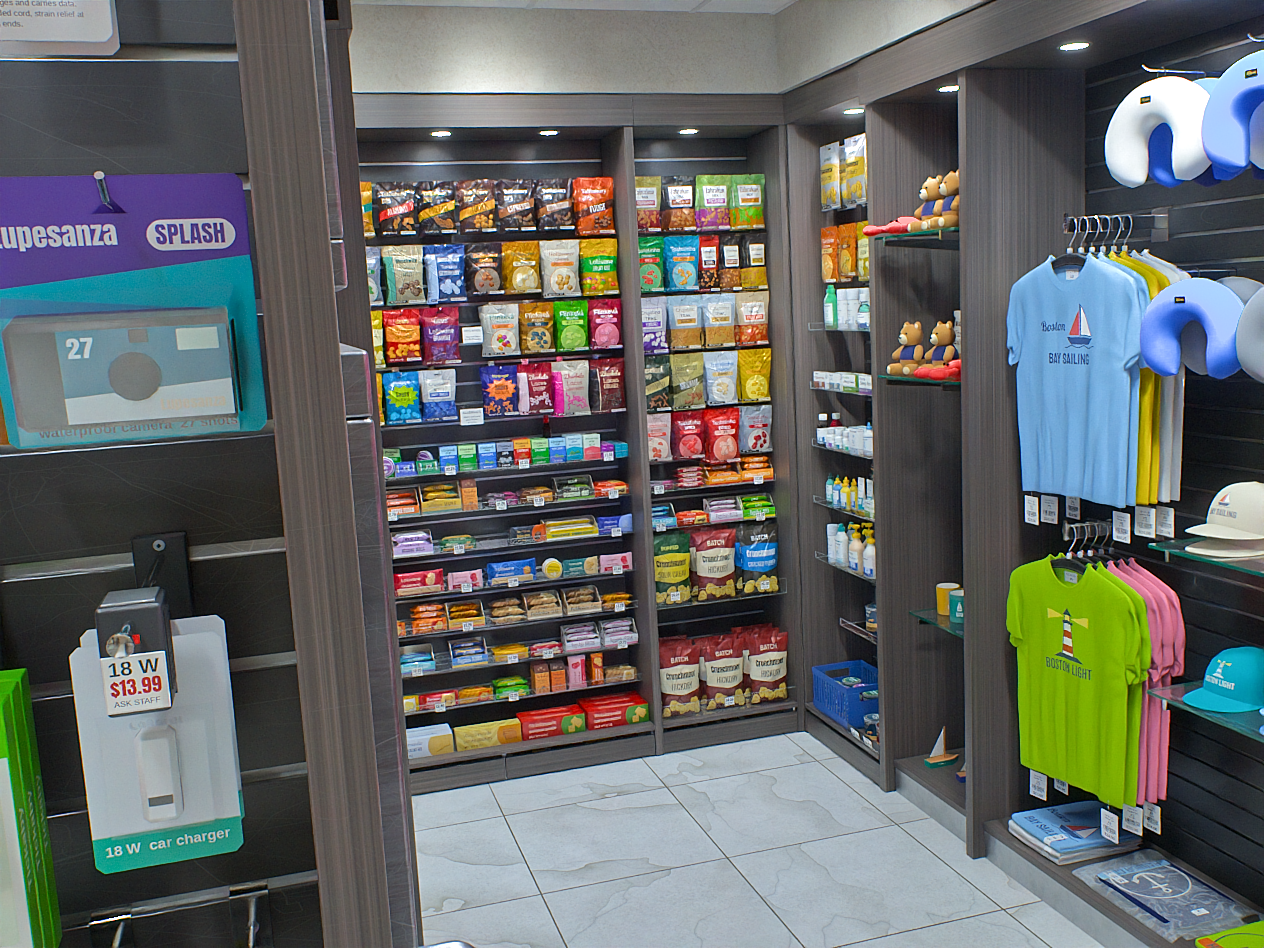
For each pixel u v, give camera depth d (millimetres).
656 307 4636
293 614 601
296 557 598
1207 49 3056
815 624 4847
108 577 738
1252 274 2984
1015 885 3573
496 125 4225
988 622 3649
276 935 798
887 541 4146
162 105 714
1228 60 2994
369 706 618
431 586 4522
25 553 722
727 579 4811
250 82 564
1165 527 3211
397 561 4646
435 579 4523
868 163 3972
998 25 3186
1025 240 3519
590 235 4620
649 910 3538
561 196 4465
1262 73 2409
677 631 5036
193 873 776
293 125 572
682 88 4395
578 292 4538
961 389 3561
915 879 3641
